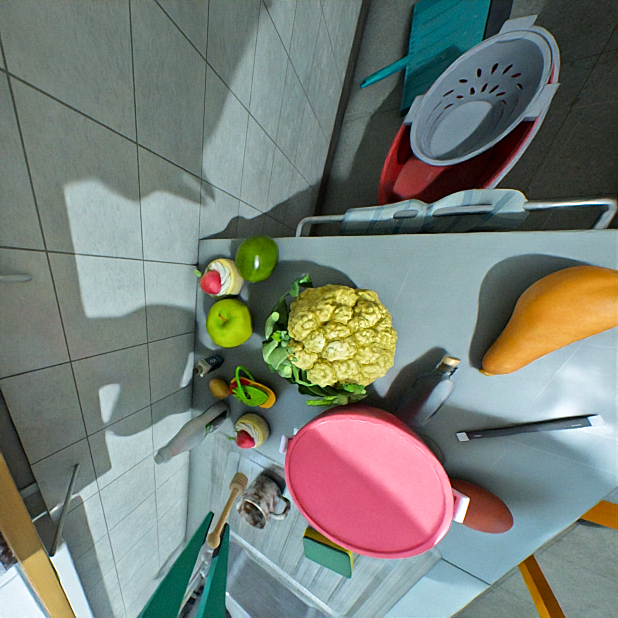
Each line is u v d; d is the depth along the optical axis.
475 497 0.295
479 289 0.267
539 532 0.300
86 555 0.509
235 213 0.543
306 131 0.685
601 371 0.235
